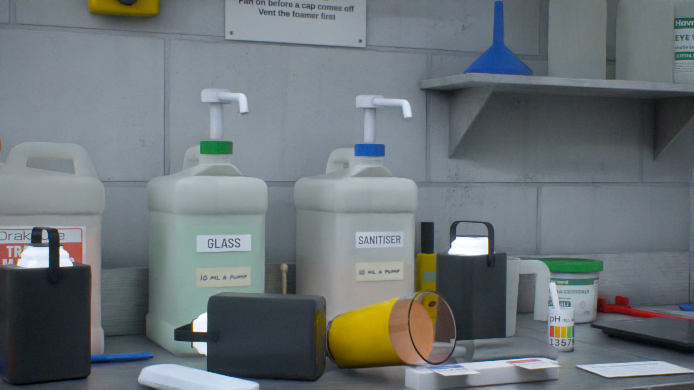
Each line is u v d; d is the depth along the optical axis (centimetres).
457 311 142.9
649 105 196.5
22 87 150.9
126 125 157.1
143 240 158.6
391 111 174.8
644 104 196.0
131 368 130.4
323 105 169.9
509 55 169.7
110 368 130.3
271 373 123.6
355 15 171.2
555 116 188.1
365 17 172.0
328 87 170.1
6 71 149.9
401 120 175.6
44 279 120.4
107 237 156.4
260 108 165.5
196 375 114.8
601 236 192.9
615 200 194.0
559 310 144.7
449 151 178.9
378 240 148.9
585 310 171.2
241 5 163.4
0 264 132.7
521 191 185.6
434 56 177.8
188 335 125.3
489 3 181.8
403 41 175.3
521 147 185.3
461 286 142.4
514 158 184.8
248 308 123.8
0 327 122.2
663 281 196.5
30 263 120.7
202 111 161.7
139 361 135.1
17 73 150.5
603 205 192.9
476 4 180.8
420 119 177.1
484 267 143.9
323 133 170.0
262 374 123.9
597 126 191.8
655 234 197.9
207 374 115.4
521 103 185.1
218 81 162.6
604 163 192.7
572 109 189.5
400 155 175.7
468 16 180.2
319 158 169.8
